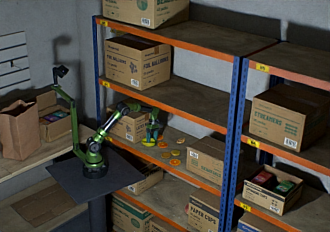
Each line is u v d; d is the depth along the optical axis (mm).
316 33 2555
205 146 2958
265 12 2724
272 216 2614
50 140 3502
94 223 3239
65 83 4070
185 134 3469
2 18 3413
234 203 2774
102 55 3874
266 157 3036
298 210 2670
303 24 2589
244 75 2419
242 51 2496
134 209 3590
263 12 2733
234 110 2539
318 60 2393
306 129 2362
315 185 2881
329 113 2659
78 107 4279
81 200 2831
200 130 3393
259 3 2731
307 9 2545
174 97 3001
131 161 3516
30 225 3632
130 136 3321
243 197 2763
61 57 3946
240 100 2490
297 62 2356
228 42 2640
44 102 3670
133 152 3278
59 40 3874
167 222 3278
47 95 3684
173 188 3588
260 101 2465
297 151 2401
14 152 3262
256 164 3111
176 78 3307
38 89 3865
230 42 2641
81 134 3630
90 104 4220
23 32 3564
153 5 2750
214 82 3157
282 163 2995
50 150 3397
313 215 2632
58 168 3147
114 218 3826
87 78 4121
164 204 3402
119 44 3080
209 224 3052
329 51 2539
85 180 3026
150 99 2976
